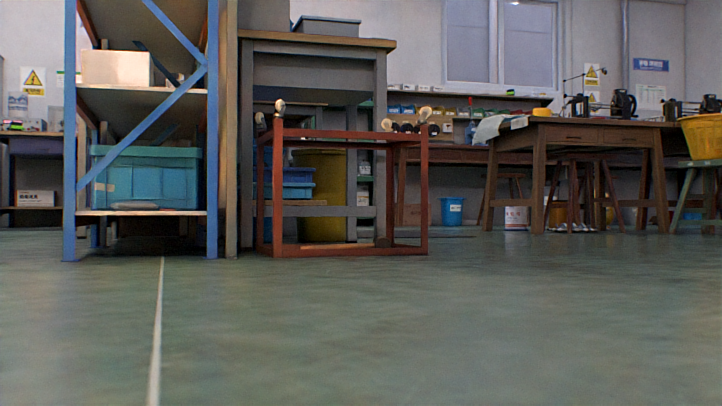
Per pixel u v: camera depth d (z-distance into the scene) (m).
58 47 6.222
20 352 0.674
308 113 3.848
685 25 8.109
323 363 0.626
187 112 2.419
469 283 1.328
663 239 3.474
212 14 2.027
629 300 1.075
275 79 2.519
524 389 0.535
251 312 0.943
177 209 2.259
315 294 1.149
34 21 6.170
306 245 2.419
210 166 2.019
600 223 5.113
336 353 0.670
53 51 6.210
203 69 2.023
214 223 2.019
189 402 0.498
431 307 0.994
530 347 0.701
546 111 4.267
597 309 0.975
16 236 3.802
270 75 2.515
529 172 7.527
